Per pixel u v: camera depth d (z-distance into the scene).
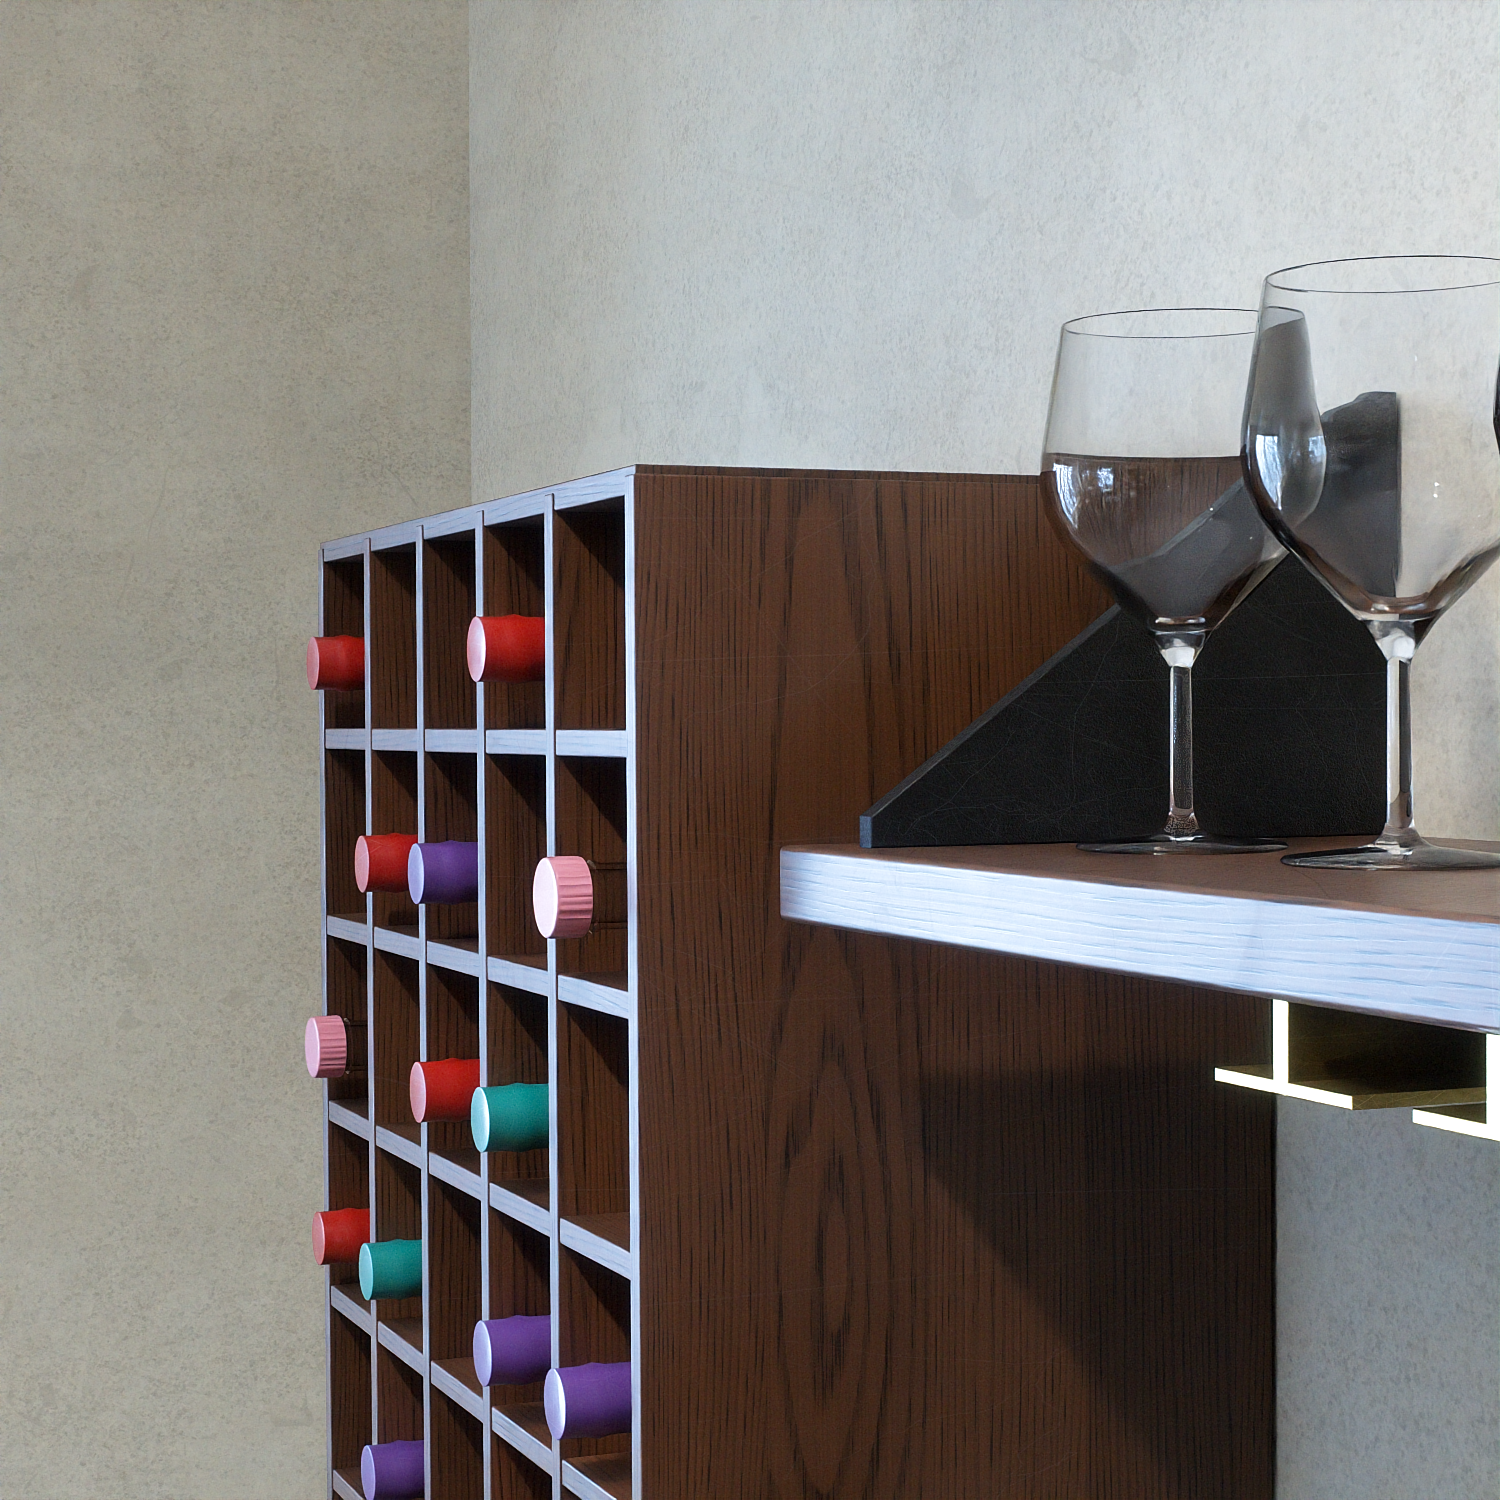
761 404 1.862
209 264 2.387
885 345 1.684
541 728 1.342
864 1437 1.226
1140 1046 1.274
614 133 2.121
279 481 2.410
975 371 1.575
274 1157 2.413
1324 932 0.789
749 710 1.204
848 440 1.734
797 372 1.806
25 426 2.333
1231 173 1.328
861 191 1.713
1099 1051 1.267
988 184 1.558
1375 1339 1.230
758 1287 1.208
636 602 1.186
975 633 1.243
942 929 1.012
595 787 1.294
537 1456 1.323
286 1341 2.418
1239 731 1.176
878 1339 1.228
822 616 1.216
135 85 2.363
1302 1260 1.282
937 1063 1.238
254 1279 2.408
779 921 1.210
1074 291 1.469
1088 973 1.264
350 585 1.692
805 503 1.213
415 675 1.596
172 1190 2.382
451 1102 1.429
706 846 1.198
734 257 1.902
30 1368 2.340
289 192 2.411
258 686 2.405
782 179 1.825
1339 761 1.194
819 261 1.772
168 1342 2.381
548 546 1.290
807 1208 1.216
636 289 2.080
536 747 1.313
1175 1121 1.281
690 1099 1.196
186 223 2.379
